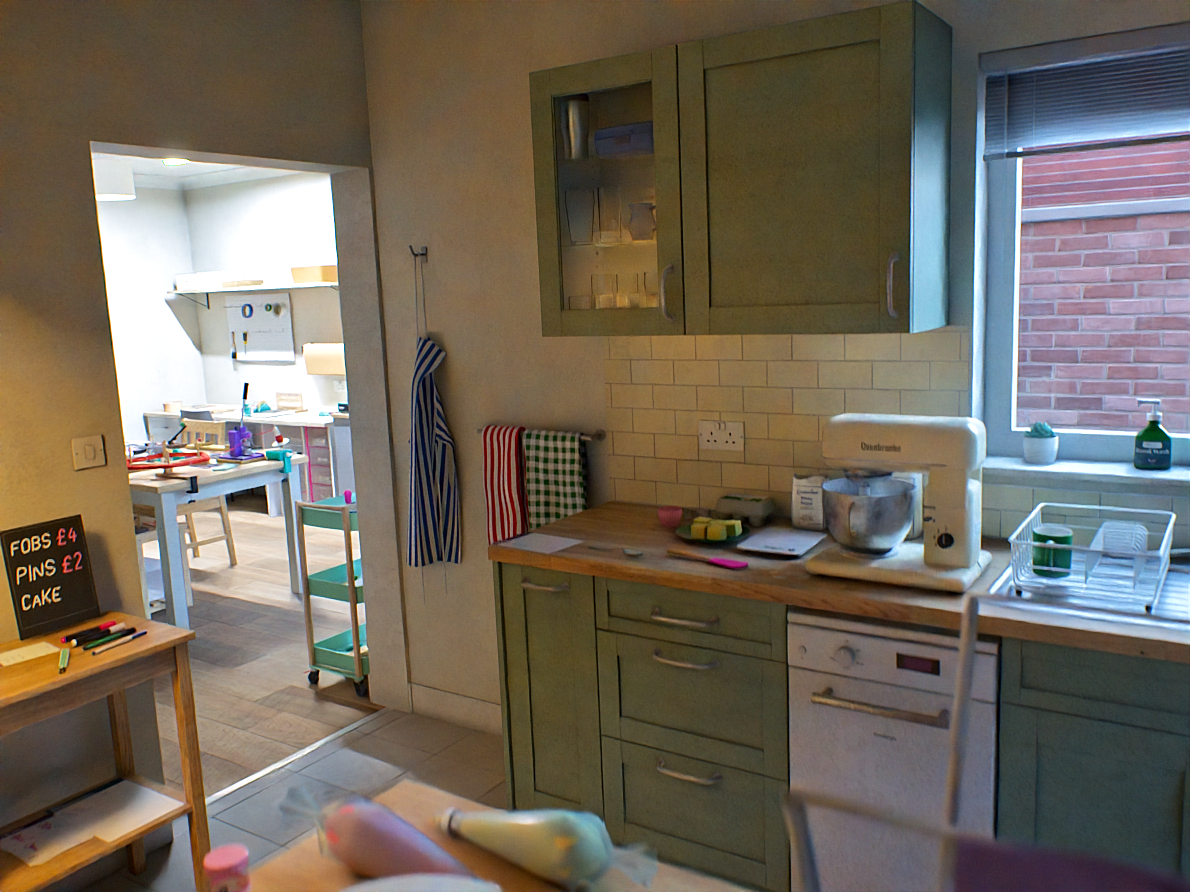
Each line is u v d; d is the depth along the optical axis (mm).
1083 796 1964
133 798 2651
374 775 3358
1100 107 2300
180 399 8315
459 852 1281
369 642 3911
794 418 2801
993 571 2272
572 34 3014
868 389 2672
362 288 3636
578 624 2584
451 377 3492
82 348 2706
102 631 2541
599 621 2545
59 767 2712
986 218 2563
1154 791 1891
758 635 2308
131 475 5010
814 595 2185
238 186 7870
